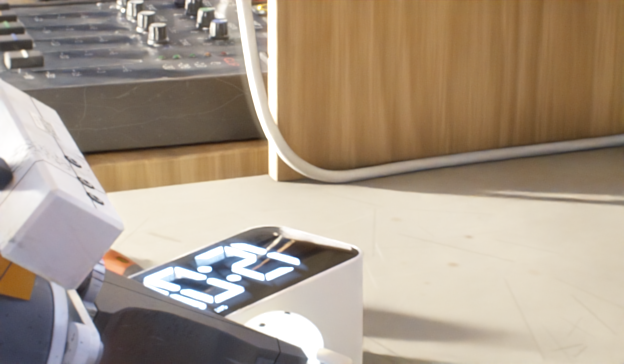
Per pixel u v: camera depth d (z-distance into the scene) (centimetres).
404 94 114.0
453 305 94.2
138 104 117.8
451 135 116.2
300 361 60.7
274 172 113.0
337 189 111.8
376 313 93.1
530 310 93.6
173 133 119.2
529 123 118.0
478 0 113.6
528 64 116.5
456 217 107.0
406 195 110.8
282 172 112.8
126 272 93.3
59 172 49.2
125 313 58.6
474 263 99.9
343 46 111.4
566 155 118.5
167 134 119.1
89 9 137.9
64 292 53.5
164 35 127.1
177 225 105.6
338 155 113.8
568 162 117.1
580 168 115.9
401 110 114.3
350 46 111.5
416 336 90.3
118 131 118.1
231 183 112.9
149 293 60.4
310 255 83.7
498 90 116.3
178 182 118.7
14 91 54.9
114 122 117.8
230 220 106.4
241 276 81.2
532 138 118.5
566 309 93.7
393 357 87.9
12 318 51.7
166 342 59.9
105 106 117.2
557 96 118.0
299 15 109.6
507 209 108.4
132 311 58.8
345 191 111.5
